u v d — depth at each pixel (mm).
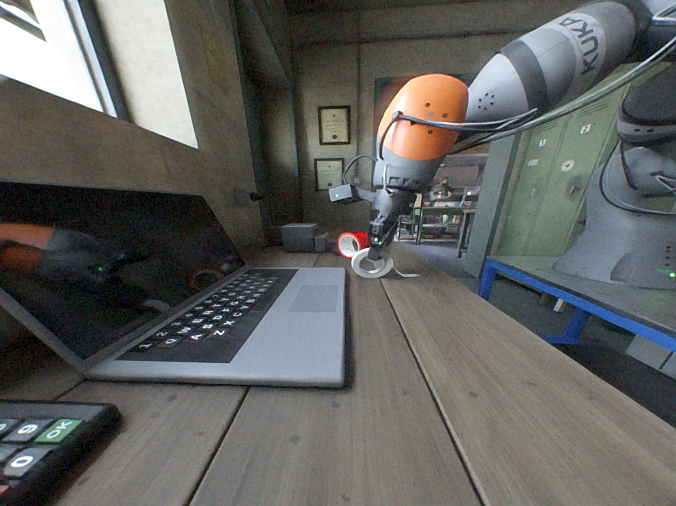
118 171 367
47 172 280
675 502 107
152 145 432
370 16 1458
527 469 121
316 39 1518
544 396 167
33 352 229
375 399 167
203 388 179
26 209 189
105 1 465
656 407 517
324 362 190
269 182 1775
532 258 805
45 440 122
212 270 377
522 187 1719
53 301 182
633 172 503
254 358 196
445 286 394
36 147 270
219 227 447
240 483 117
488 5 1409
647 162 484
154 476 121
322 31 1500
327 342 218
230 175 724
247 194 745
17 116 254
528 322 1346
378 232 364
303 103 1664
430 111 298
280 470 123
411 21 1457
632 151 514
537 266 703
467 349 222
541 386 176
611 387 174
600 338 1177
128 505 109
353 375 191
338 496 112
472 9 1420
